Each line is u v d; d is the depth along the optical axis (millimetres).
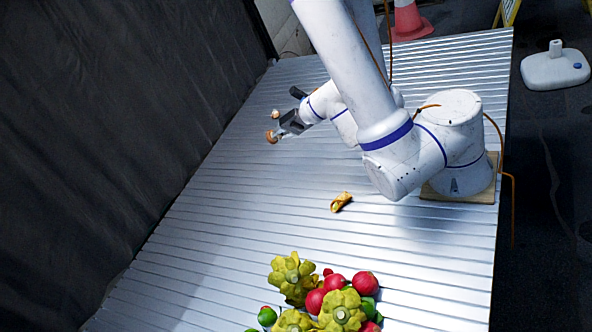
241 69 2148
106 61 1459
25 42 1220
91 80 1387
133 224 1572
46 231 1299
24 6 1199
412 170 1005
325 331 930
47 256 1287
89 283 1419
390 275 1108
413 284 1051
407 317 996
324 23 910
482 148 1096
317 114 1298
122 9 1501
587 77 2368
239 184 1646
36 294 1265
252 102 2099
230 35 2035
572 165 2028
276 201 1482
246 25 2150
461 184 1144
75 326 1386
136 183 1592
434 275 1047
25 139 1224
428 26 3519
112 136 1485
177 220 1624
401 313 1009
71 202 1349
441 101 1077
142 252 1564
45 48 1263
